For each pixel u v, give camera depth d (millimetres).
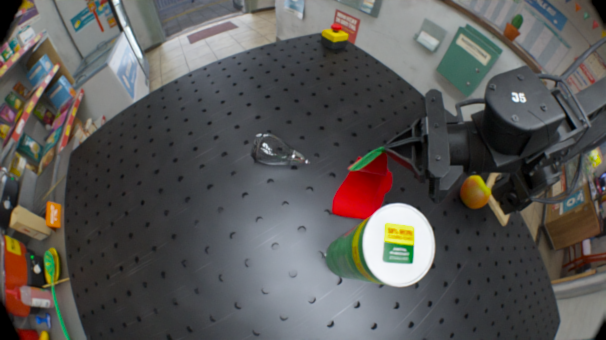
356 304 262
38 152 357
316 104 442
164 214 294
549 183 176
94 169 313
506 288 245
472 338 201
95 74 721
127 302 201
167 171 333
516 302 221
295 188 339
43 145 422
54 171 310
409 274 121
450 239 307
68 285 189
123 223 270
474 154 147
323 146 385
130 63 1222
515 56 454
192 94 443
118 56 946
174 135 376
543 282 229
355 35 1280
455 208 339
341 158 375
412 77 1096
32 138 310
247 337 216
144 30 1973
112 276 216
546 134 73
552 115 60
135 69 1348
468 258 287
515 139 93
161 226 281
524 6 1071
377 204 332
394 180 360
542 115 67
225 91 450
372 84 505
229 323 223
